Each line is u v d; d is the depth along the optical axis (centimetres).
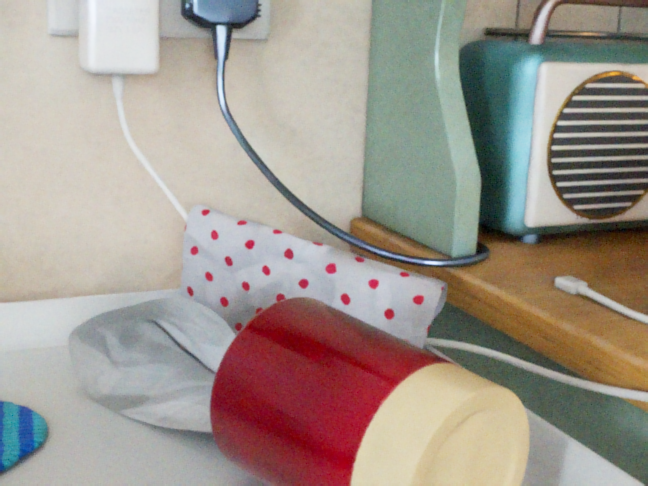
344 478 36.3
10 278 63.0
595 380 47.3
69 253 64.2
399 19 65.0
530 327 51.9
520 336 52.8
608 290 55.3
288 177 69.3
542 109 61.6
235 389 40.5
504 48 63.8
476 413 36.3
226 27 62.1
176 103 64.8
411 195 65.0
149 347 56.6
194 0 60.6
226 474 44.7
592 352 47.3
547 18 63.8
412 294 53.6
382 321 53.9
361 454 35.8
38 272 63.6
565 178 63.5
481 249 62.0
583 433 49.9
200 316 51.5
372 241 68.5
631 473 46.7
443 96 61.0
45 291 64.1
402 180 66.0
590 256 63.0
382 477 35.0
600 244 66.4
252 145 67.7
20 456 45.0
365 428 36.0
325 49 68.2
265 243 56.4
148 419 49.6
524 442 39.0
